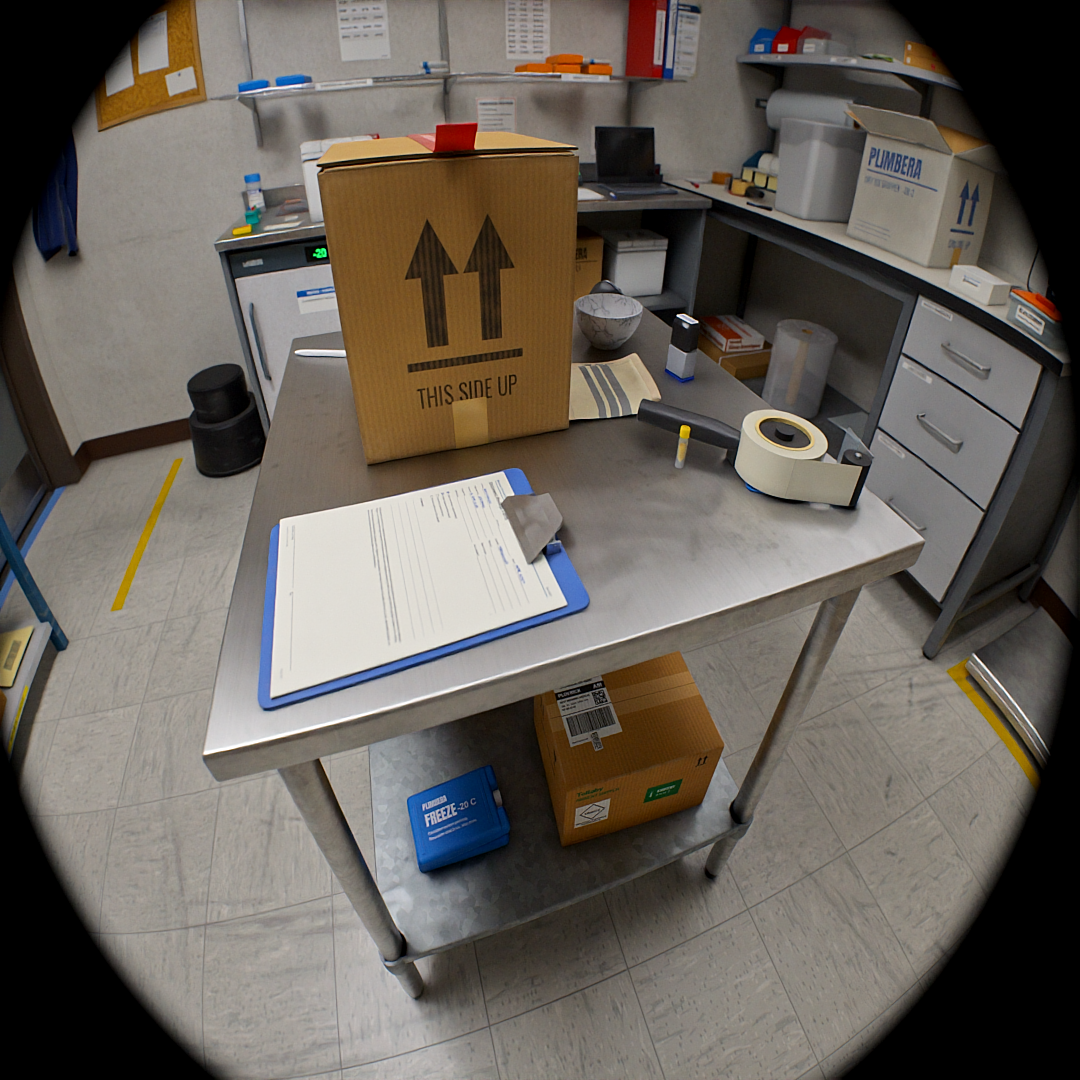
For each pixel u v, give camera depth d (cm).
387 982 93.6
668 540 55.3
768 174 238.7
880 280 147.0
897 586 172.0
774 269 279.0
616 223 264.5
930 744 127.4
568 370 68.3
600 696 92.2
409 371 61.7
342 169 48.9
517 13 202.9
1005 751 122.4
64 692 138.5
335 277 53.9
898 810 115.3
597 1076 82.4
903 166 139.6
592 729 87.4
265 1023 86.0
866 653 151.4
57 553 185.6
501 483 62.2
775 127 232.6
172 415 242.3
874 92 193.2
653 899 105.2
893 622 160.0
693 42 227.8
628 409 75.8
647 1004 90.9
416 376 62.2
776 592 49.6
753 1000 89.8
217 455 219.0
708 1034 86.3
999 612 160.6
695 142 254.0
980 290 117.0
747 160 254.9
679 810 94.2
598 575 51.4
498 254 58.1
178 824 113.9
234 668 43.0
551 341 65.5
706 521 57.7
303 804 48.4
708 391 82.0
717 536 55.8
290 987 91.5
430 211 53.5
